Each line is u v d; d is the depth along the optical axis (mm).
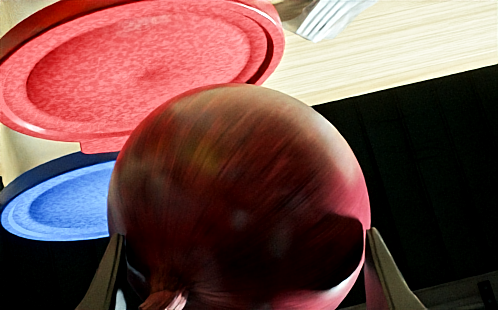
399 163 2065
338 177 261
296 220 250
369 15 547
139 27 344
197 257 253
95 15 326
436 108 2109
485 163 2064
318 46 569
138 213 261
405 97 2118
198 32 359
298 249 251
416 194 2040
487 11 580
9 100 373
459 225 2016
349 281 270
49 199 486
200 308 262
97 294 243
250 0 348
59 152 624
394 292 243
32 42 332
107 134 425
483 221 2019
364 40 577
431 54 621
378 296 251
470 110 2107
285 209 250
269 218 249
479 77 2134
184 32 356
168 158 257
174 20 346
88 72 367
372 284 258
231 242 249
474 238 2006
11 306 1961
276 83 605
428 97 2118
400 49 602
